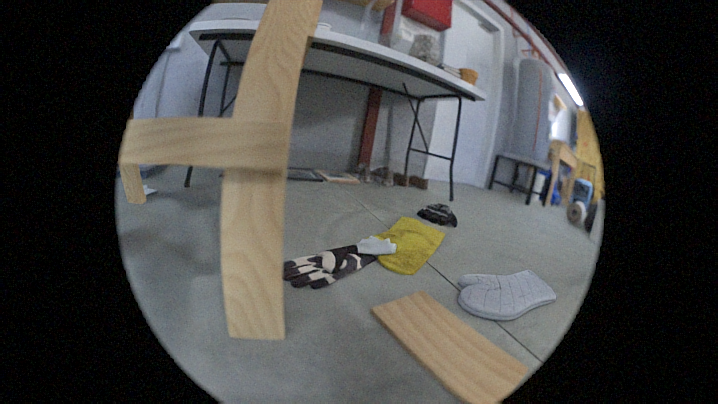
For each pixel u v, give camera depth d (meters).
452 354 0.299
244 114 0.286
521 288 0.462
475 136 2.354
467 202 1.513
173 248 0.431
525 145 2.018
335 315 0.380
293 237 0.637
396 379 0.261
